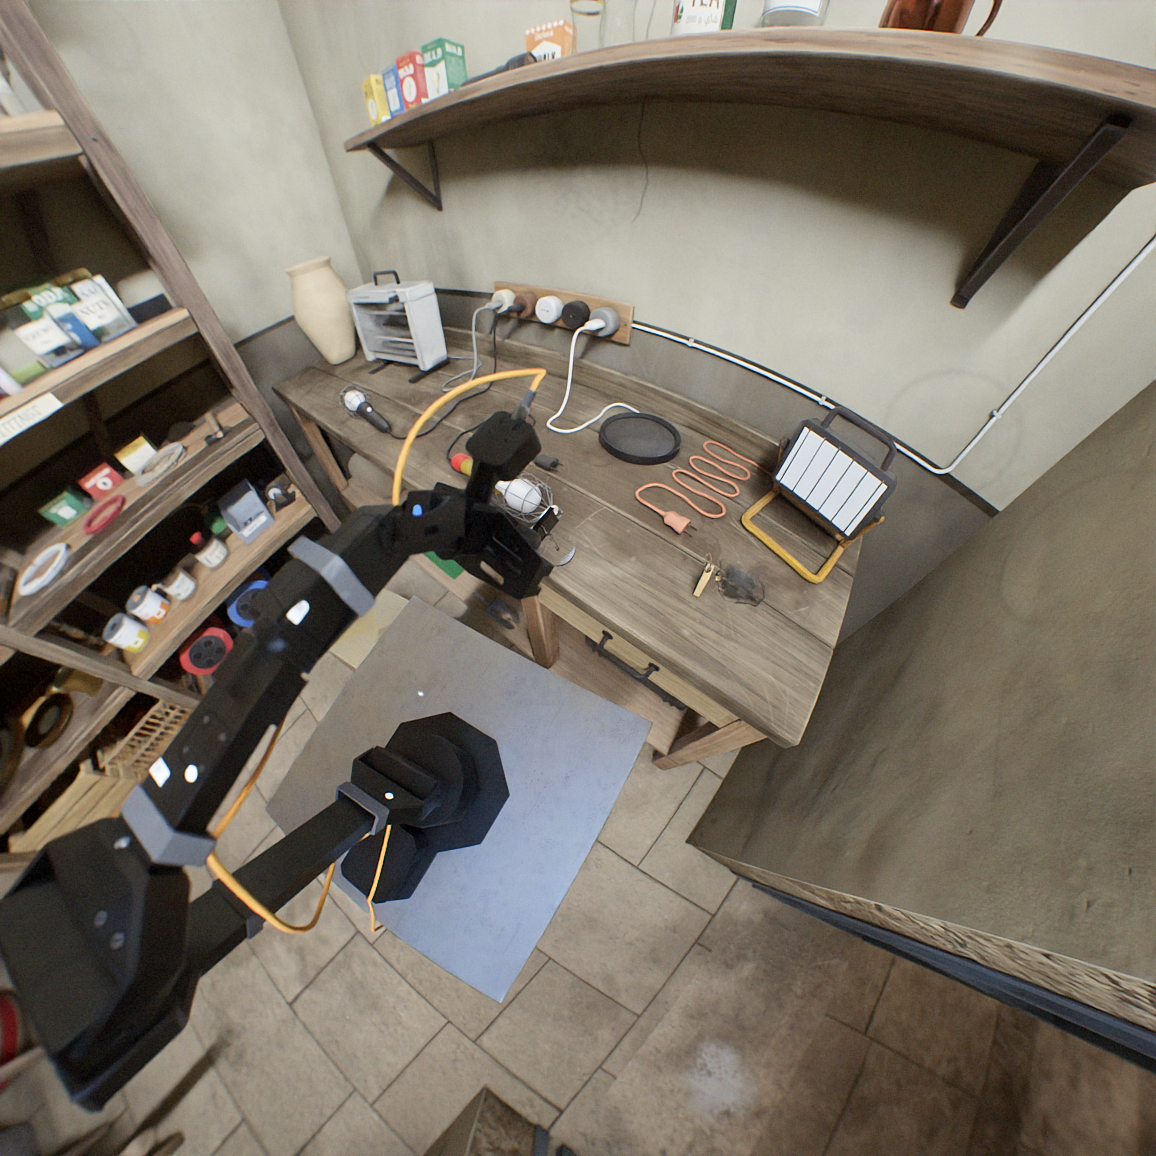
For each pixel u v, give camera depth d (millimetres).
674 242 493
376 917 354
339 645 1008
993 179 182
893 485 411
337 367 1035
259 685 142
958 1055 528
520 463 269
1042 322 236
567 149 427
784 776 768
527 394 258
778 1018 692
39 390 317
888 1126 452
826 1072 575
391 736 498
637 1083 604
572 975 809
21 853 492
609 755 502
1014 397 310
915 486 528
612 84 259
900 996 673
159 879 85
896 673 565
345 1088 529
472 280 813
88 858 74
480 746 493
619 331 707
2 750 487
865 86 158
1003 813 211
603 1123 534
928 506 531
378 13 297
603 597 543
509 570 322
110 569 783
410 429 772
